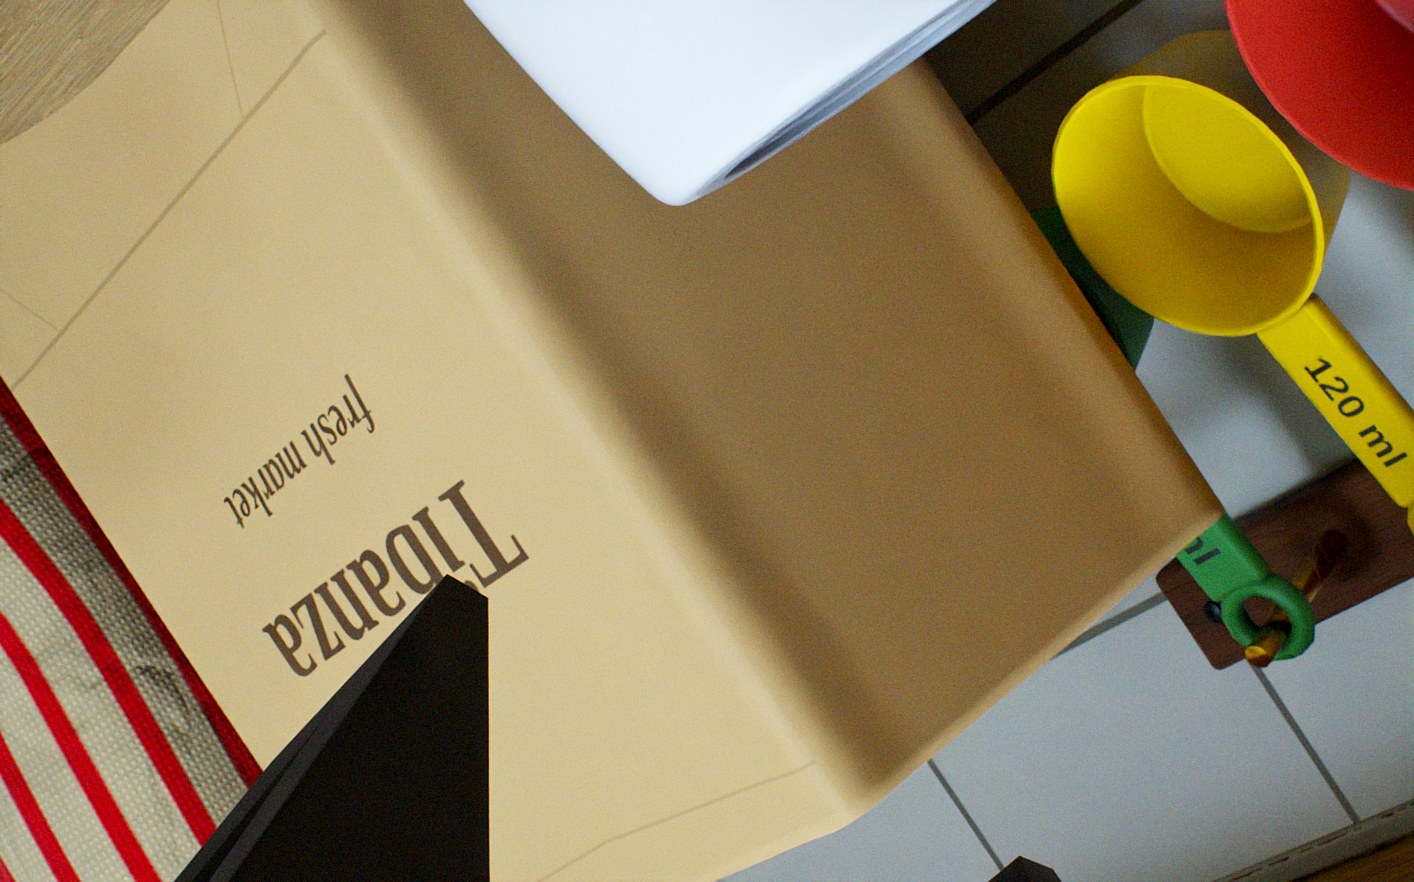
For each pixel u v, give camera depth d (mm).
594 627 798
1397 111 800
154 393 901
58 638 1010
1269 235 862
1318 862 1002
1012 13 941
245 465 884
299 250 811
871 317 806
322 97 770
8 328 948
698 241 788
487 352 773
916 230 821
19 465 1018
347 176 780
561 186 775
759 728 766
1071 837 1075
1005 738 1075
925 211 824
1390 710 962
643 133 680
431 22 772
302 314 825
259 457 876
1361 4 812
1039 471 815
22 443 1022
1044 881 107
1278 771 1002
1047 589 805
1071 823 1072
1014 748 1074
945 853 1119
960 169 832
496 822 880
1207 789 1025
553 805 854
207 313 859
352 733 88
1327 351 830
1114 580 816
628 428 761
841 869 1159
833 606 774
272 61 779
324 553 876
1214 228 868
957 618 790
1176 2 901
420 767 89
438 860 86
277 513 884
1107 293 868
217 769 1018
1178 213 869
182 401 892
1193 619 974
